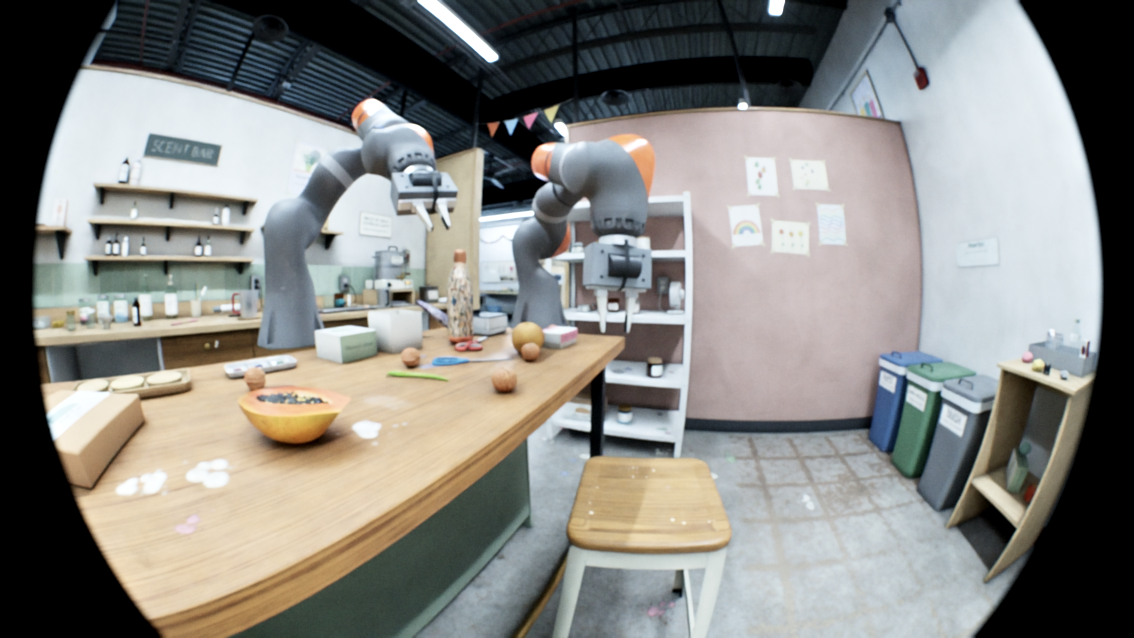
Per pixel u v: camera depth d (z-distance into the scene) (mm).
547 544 1028
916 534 467
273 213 603
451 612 623
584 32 2796
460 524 726
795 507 1019
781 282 1813
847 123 1518
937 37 511
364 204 2299
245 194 1305
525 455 1106
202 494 101
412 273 2867
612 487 585
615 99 2876
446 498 250
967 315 821
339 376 491
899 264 1419
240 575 61
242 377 376
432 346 823
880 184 1452
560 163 724
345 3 1289
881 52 1184
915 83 945
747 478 1361
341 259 2123
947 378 753
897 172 1371
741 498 1203
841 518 821
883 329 1485
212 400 256
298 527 130
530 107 3196
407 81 2231
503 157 6588
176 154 741
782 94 2286
